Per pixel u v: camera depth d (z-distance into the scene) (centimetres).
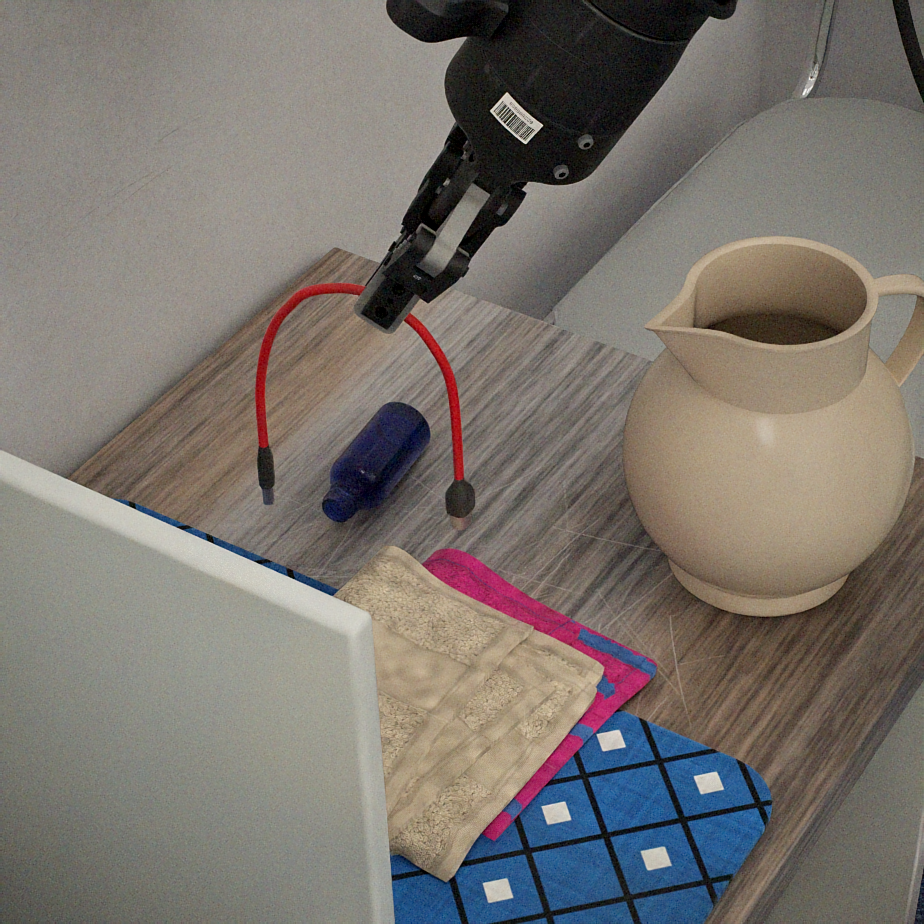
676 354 102.9
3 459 75.0
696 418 103.9
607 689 105.1
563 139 88.4
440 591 107.9
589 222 169.8
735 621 110.5
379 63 135.7
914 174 161.7
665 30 85.0
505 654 104.7
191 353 128.9
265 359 104.2
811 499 102.9
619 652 108.0
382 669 103.6
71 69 110.9
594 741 104.2
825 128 166.3
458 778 99.9
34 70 108.5
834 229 157.0
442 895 97.6
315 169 133.6
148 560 72.3
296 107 129.5
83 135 113.5
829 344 100.1
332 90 132.2
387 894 77.5
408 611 106.4
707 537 104.8
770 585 106.5
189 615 72.9
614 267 153.7
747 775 102.4
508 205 92.9
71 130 112.5
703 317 106.9
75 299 117.6
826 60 172.0
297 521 117.0
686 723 105.4
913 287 105.1
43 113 110.2
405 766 99.5
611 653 107.9
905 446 105.8
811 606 110.6
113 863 86.2
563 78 86.3
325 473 119.9
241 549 114.9
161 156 119.8
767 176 161.7
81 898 89.6
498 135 88.8
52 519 74.1
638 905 96.9
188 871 83.2
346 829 75.1
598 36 85.0
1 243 110.8
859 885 139.9
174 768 79.3
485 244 156.1
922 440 138.9
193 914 85.0
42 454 119.8
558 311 151.1
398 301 97.9
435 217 93.4
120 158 116.8
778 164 162.9
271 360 127.5
